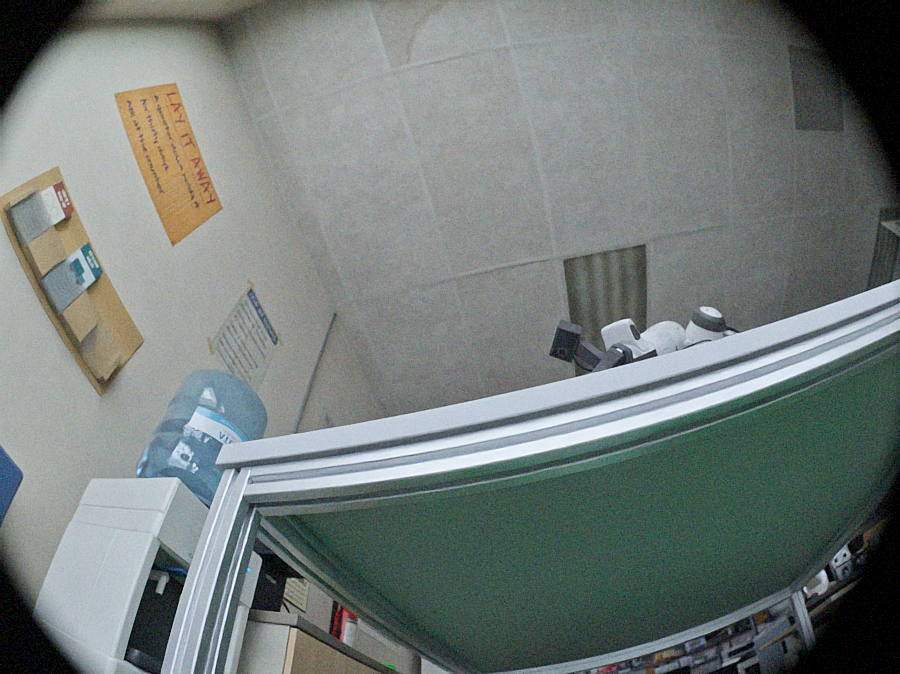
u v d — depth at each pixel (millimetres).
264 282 1919
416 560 594
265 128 2012
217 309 1518
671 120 1915
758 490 523
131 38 1000
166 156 1273
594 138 2025
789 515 601
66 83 742
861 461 523
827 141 1782
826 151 1826
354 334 2774
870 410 433
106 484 680
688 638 1039
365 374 2962
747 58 1602
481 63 1828
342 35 1736
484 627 812
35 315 699
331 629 1654
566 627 847
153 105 1182
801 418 429
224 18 1588
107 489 666
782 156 1920
